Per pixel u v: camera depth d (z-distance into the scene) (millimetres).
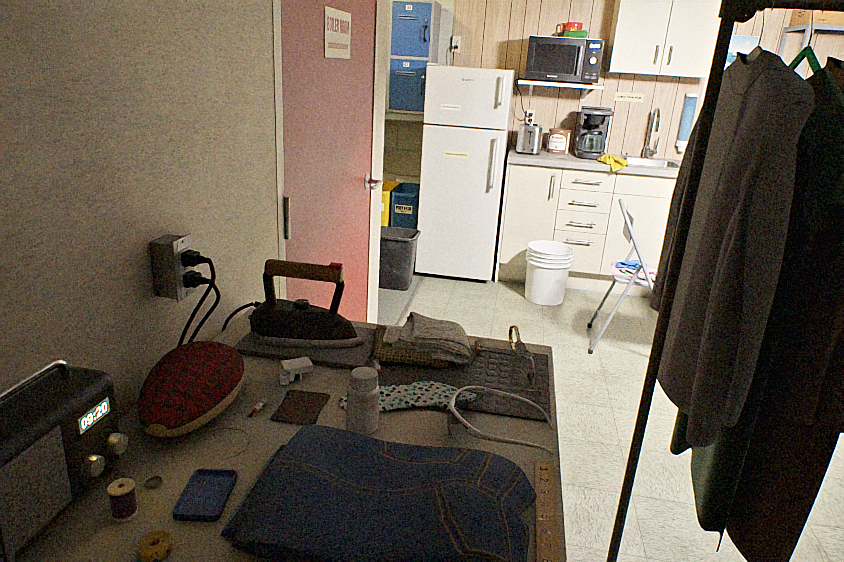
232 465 856
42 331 796
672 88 4177
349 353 1177
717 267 1152
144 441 895
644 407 1467
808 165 1114
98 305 899
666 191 3871
